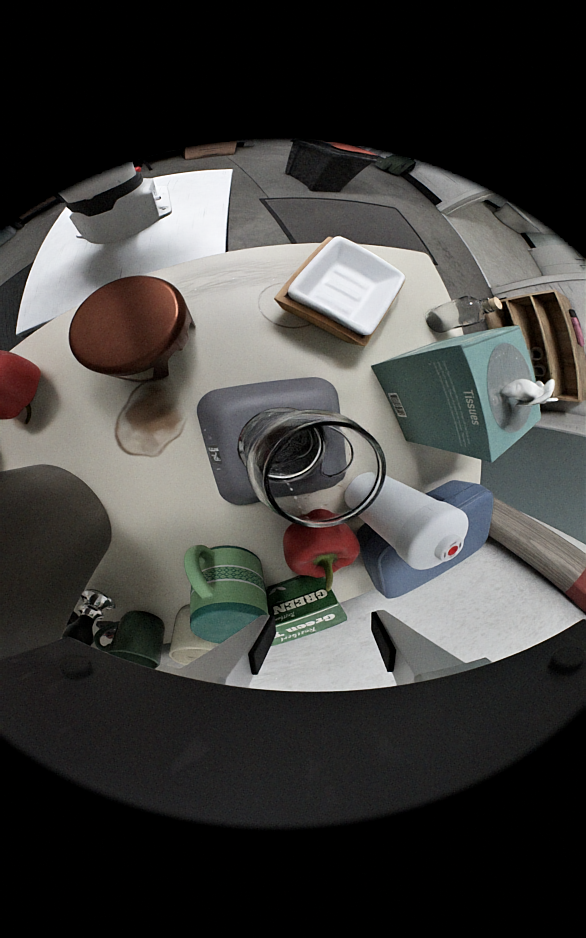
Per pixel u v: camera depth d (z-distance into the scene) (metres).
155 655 0.243
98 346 0.121
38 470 0.167
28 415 0.169
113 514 0.240
